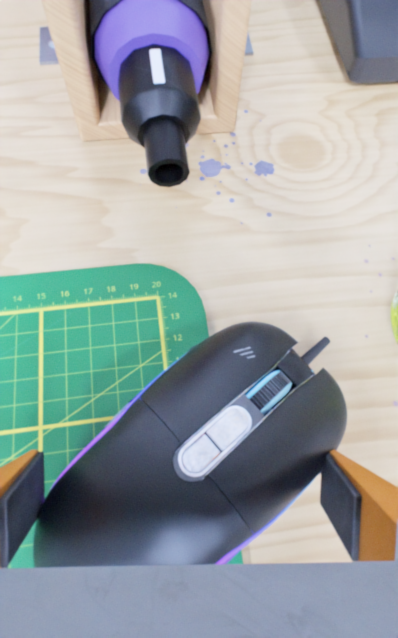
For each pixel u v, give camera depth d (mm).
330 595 75
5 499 120
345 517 133
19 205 212
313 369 188
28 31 260
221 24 184
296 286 203
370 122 247
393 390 186
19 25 262
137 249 206
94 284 194
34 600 73
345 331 196
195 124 185
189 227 213
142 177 223
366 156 237
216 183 224
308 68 262
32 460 144
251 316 196
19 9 267
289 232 215
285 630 68
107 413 173
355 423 180
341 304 201
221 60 198
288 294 201
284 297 201
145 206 216
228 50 193
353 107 251
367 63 239
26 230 207
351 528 128
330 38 274
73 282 194
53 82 245
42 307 189
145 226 211
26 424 169
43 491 151
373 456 175
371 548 119
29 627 68
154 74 171
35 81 245
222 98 216
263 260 208
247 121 242
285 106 248
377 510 115
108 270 198
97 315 189
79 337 184
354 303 202
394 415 182
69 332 185
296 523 164
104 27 184
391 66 243
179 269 203
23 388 175
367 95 256
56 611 71
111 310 190
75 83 197
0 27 260
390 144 241
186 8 184
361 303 202
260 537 161
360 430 179
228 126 233
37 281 193
